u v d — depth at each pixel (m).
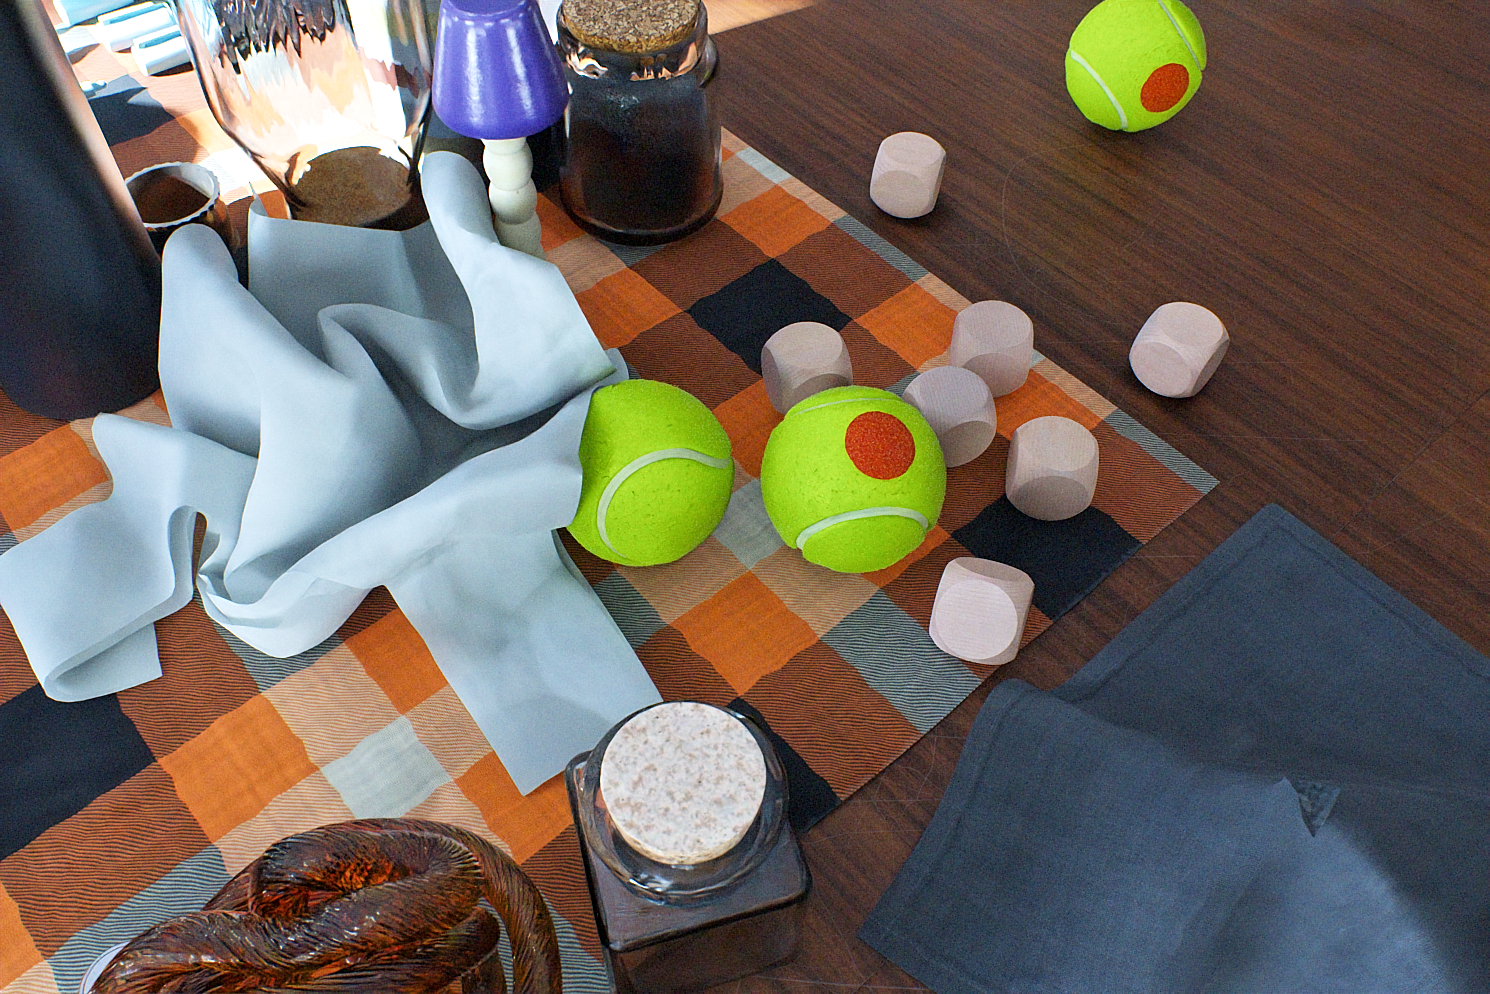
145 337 0.490
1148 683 0.435
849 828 0.401
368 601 0.449
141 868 0.386
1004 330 0.501
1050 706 0.391
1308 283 0.570
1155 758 0.360
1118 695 0.431
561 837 0.396
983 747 0.395
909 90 0.657
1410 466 0.503
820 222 0.587
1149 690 0.433
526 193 0.449
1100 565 0.467
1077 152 0.627
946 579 0.420
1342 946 0.335
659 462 0.414
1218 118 0.648
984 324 0.502
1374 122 0.649
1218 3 0.718
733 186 0.602
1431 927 0.316
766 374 0.507
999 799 0.387
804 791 0.406
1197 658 0.443
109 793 0.401
